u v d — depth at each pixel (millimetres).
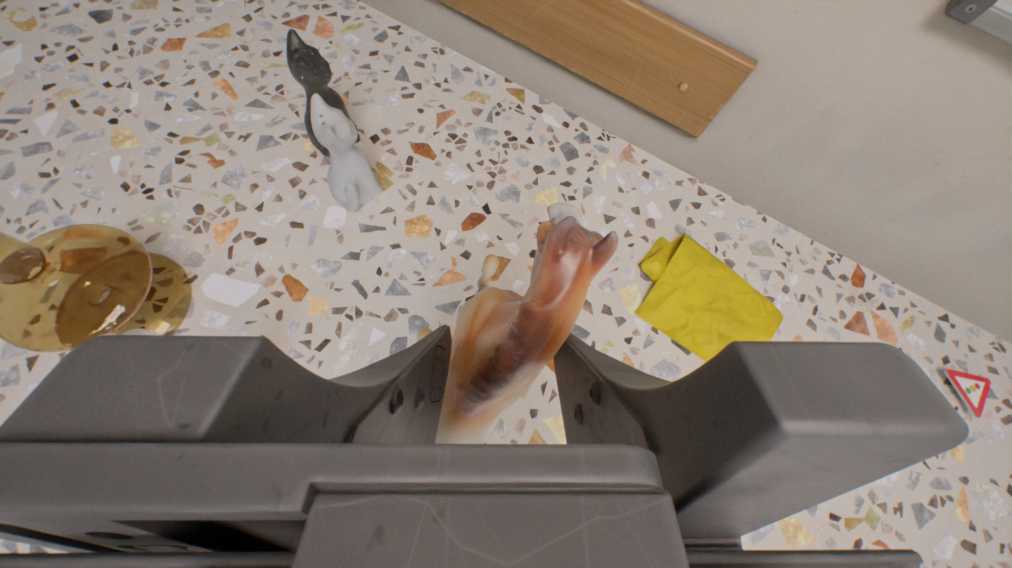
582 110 646
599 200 432
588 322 380
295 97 429
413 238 388
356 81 448
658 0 461
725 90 490
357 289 362
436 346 123
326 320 349
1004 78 369
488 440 331
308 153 407
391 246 382
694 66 486
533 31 557
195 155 390
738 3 425
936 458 376
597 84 575
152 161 381
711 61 471
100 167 373
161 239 356
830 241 609
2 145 368
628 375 90
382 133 427
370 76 453
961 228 496
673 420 56
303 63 309
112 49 421
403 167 415
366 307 358
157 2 452
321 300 355
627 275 404
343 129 305
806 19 407
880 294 436
